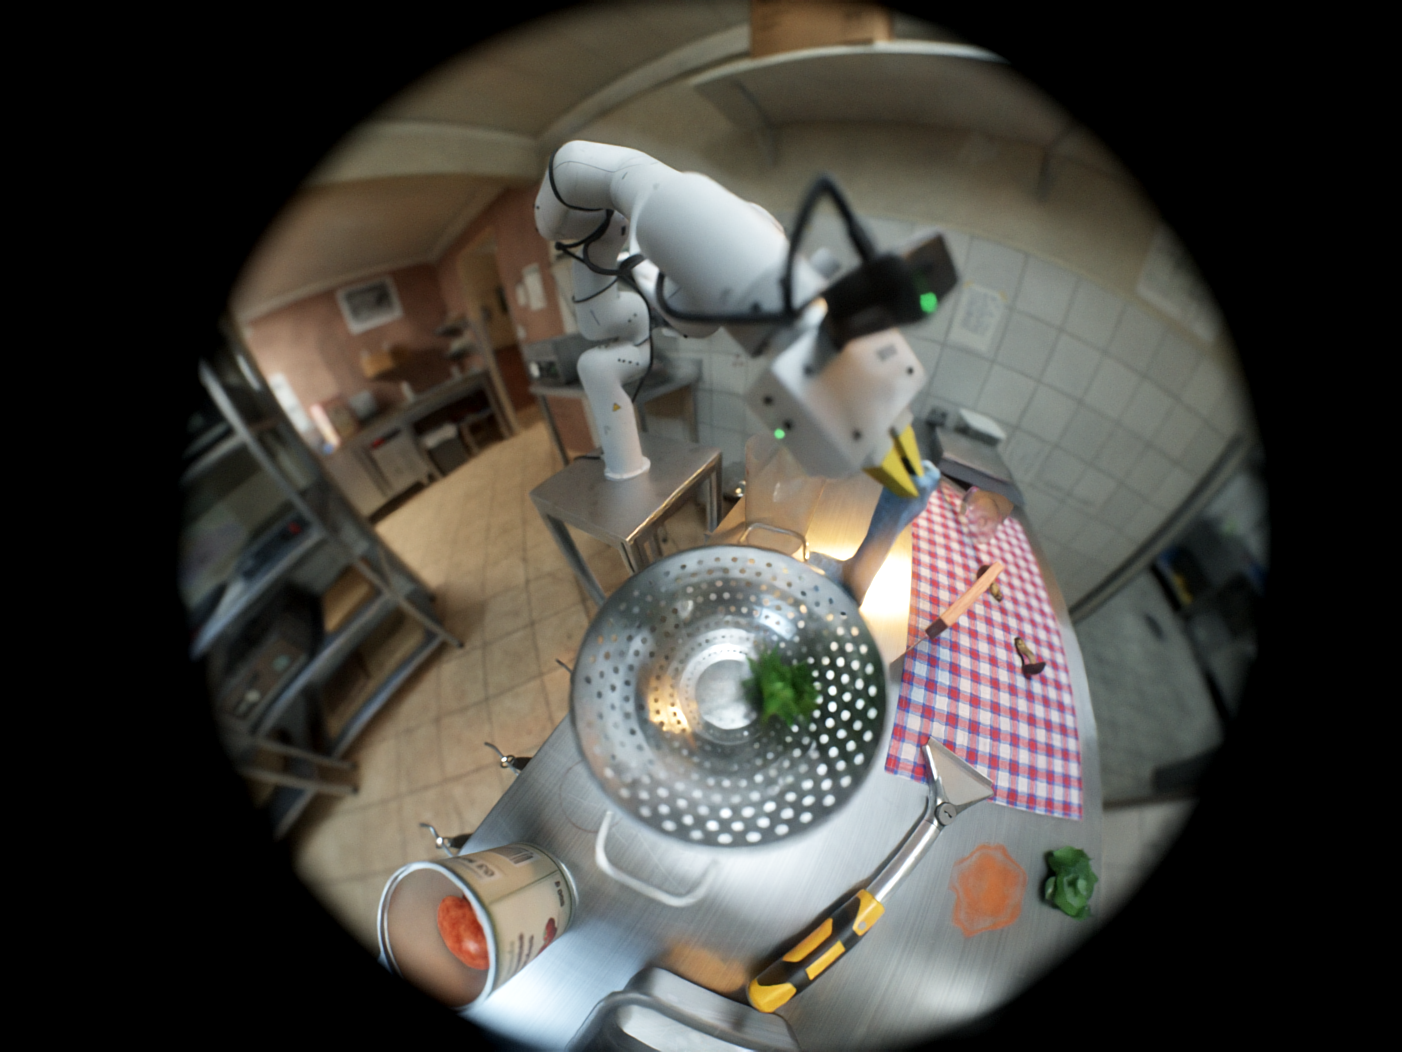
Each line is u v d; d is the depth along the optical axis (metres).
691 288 0.148
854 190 0.528
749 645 0.282
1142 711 0.568
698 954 0.093
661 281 0.168
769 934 0.106
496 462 2.447
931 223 0.493
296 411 0.956
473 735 0.795
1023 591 0.348
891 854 0.146
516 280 1.345
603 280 0.371
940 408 0.838
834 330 0.134
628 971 0.076
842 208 0.072
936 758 0.196
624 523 0.553
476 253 1.856
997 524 0.373
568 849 0.150
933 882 0.117
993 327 0.601
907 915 0.100
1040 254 0.365
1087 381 0.487
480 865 0.085
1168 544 0.447
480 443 2.857
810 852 0.159
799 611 0.272
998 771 0.177
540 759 0.207
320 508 0.517
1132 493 0.526
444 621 1.159
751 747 0.208
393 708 0.763
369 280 1.075
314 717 0.531
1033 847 0.106
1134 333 0.291
